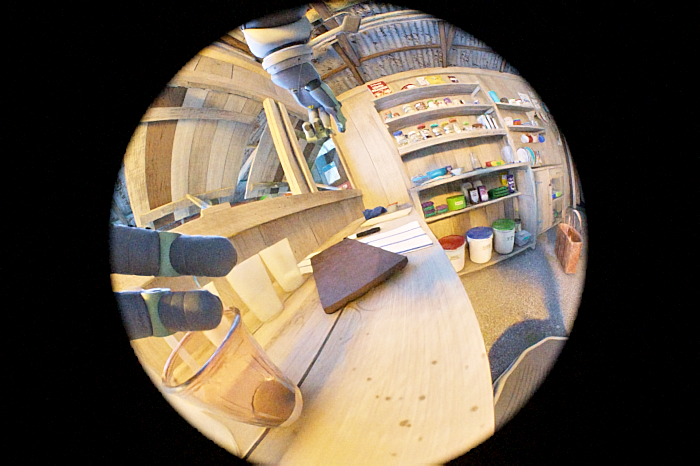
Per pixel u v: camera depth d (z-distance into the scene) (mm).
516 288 495
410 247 258
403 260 195
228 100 271
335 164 2298
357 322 143
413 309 127
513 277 589
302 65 65
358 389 66
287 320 189
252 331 176
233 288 279
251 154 1509
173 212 356
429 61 446
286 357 115
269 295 310
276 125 506
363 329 130
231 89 219
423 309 121
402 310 133
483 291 743
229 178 685
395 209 752
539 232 480
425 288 147
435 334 87
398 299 152
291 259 501
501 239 791
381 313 143
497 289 649
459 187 1121
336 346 118
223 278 261
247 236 359
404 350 88
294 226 557
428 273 170
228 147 519
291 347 131
